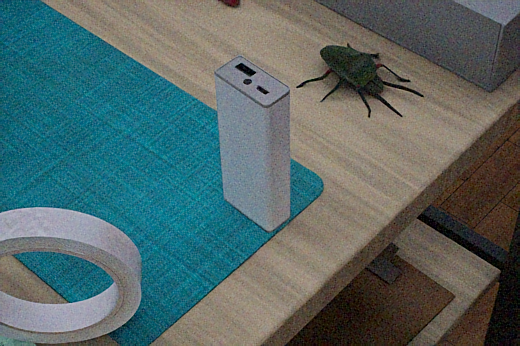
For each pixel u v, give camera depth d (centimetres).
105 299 55.2
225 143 58.8
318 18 76.3
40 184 64.3
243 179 59.6
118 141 67.0
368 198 63.4
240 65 55.8
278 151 56.5
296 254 60.3
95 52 73.5
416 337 110.2
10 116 68.8
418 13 70.5
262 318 57.0
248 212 61.5
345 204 63.0
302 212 62.6
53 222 49.2
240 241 60.8
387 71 71.9
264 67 72.4
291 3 77.6
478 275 116.1
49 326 55.3
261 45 74.1
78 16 76.8
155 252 60.3
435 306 112.7
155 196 63.5
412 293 114.0
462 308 112.8
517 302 118.1
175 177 64.6
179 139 67.1
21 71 72.1
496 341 125.7
